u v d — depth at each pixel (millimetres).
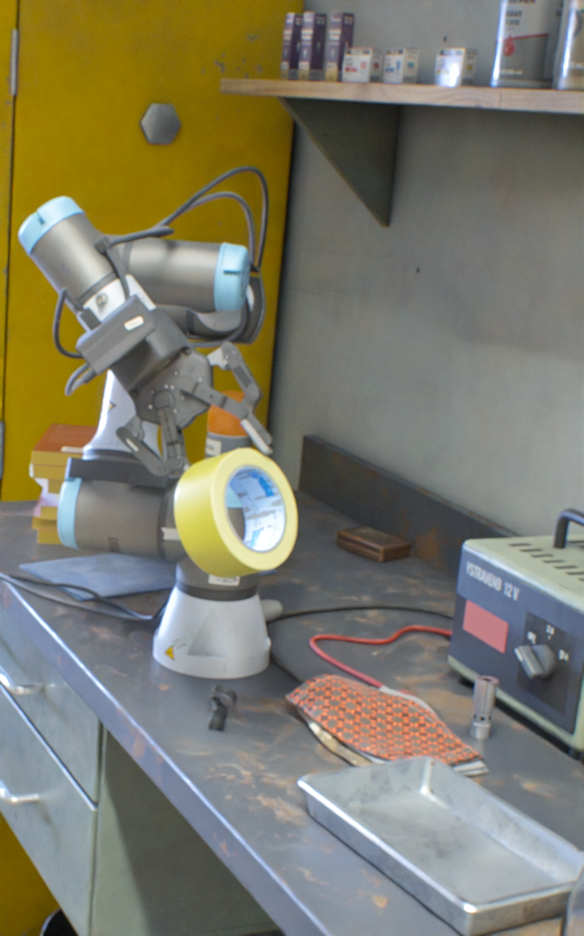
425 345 2106
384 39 2163
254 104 2367
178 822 1739
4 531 2114
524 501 1911
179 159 2351
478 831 1312
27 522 2165
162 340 1370
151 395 1396
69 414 2415
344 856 1261
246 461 1363
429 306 2091
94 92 2273
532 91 1500
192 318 1660
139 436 1407
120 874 1733
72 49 2242
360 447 2288
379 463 2238
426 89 1675
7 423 2383
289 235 2466
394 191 2160
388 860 1219
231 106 2355
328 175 2336
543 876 1242
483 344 1976
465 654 1621
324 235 2357
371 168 2140
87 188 2314
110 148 2308
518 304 1901
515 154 1891
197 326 1664
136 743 1500
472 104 1596
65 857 1814
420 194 2097
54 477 2043
